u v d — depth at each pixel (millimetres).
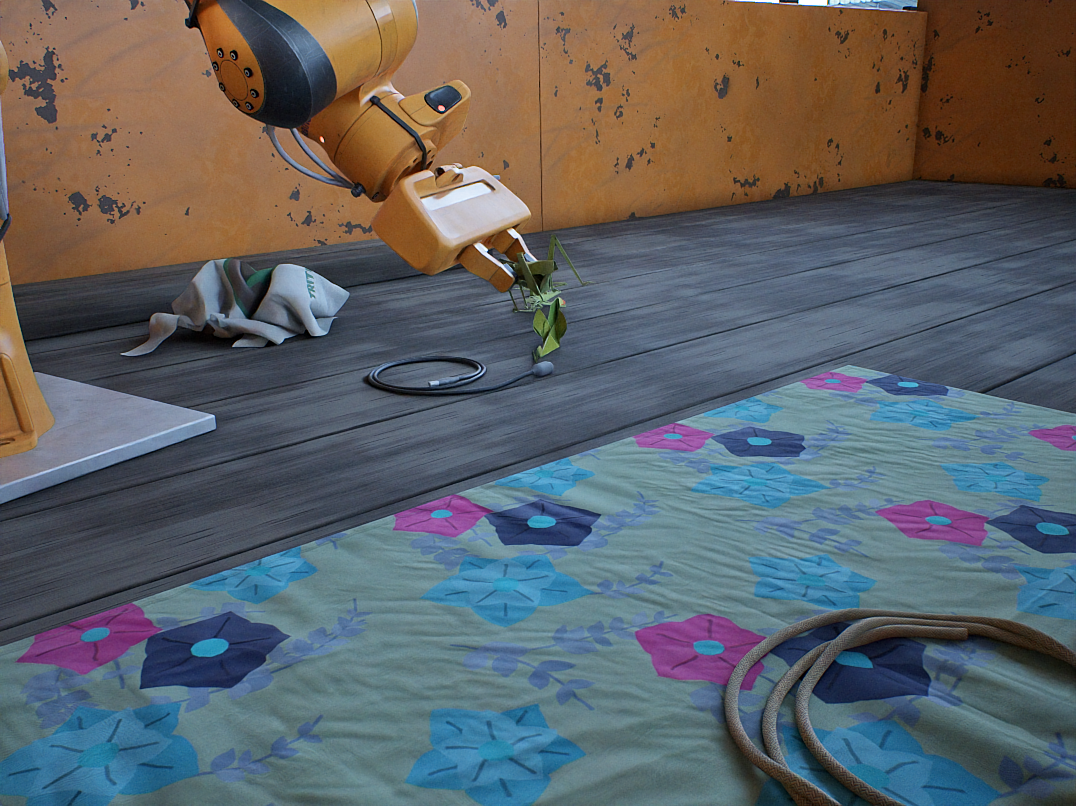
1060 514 754
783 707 528
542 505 788
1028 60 2958
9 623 629
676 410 1020
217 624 621
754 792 465
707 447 906
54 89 1567
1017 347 1225
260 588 665
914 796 460
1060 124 2929
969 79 3100
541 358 1217
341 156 875
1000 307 1441
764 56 2679
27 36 1527
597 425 974
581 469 860
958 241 2032
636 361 1197
